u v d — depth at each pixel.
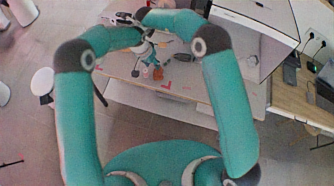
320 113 0.890
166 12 0.445
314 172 1.418
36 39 1.936
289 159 1.493
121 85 1.522
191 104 1.483
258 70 0.961
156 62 0.747
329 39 0.833
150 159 0.591
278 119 1.653
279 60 0.732
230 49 0.356
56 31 1.978
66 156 0.314
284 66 0.970
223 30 0.356
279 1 0.653
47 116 1.579
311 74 0.999
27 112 1.578
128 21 1.003
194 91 0.900
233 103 0.355
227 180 0.399
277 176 1.432
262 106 0.884
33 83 1.235
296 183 1.389
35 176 1.344
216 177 0.445
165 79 0.918
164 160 0.591
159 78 0.886
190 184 0.512
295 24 0.601
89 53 0.328
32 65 1.789
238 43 0.975
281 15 0.611
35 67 1.780
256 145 0.359
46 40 1.926
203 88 0.908
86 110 0.329
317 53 1.008
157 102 1.479
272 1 0.643
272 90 0.933
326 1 0.558
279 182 1.407
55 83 0.308
